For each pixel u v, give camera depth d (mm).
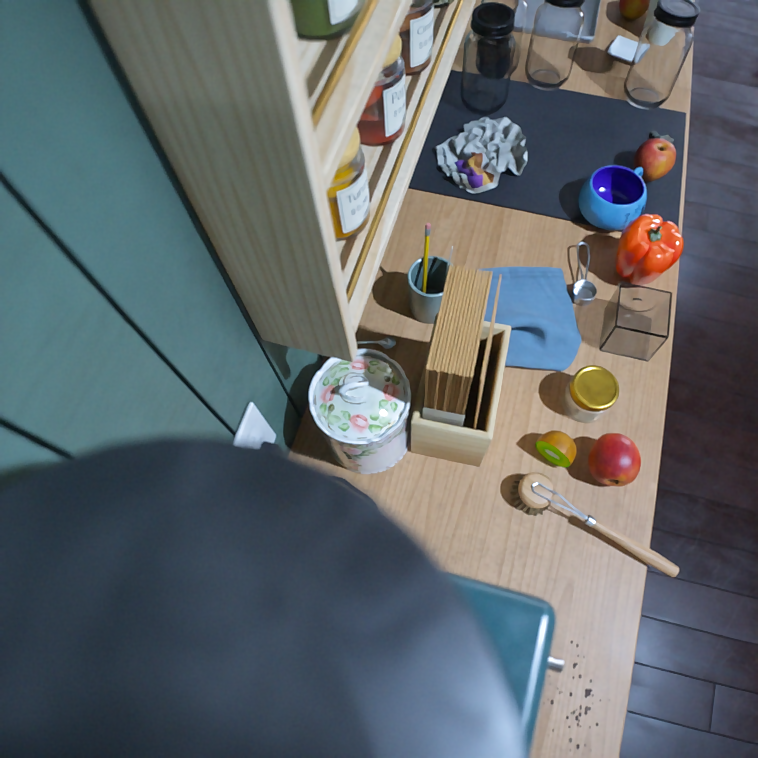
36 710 129
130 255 351
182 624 137
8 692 131
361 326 883
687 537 1580
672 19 895
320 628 135
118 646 135
